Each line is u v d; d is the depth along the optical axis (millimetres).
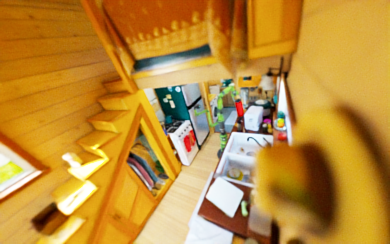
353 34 195
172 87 2397
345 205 166
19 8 1199
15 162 1312
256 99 2383
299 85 545
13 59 1194
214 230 1017
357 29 186
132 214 1774
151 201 2076
